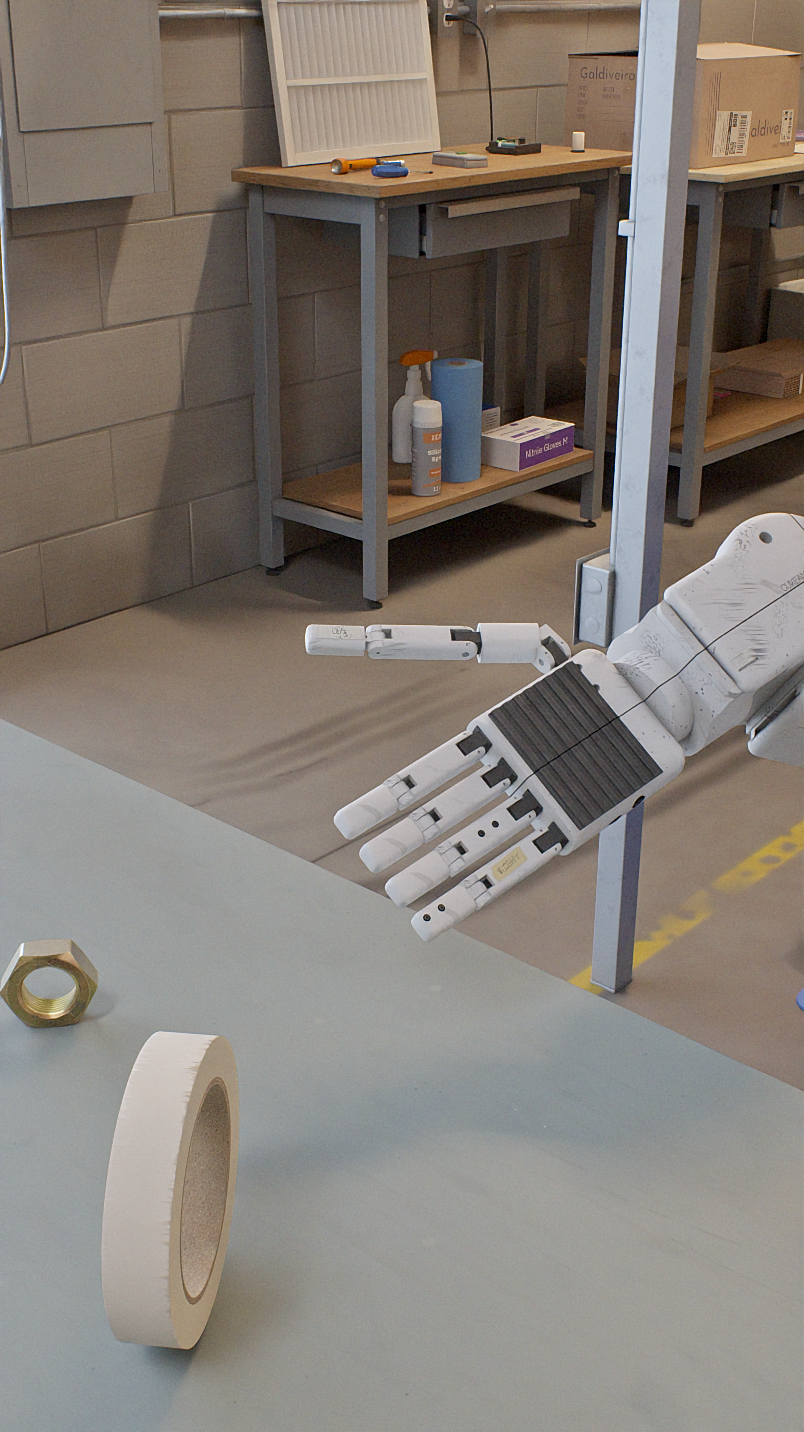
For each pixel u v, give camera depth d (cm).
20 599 340.5
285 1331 62.7
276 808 276.2
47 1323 63.1
